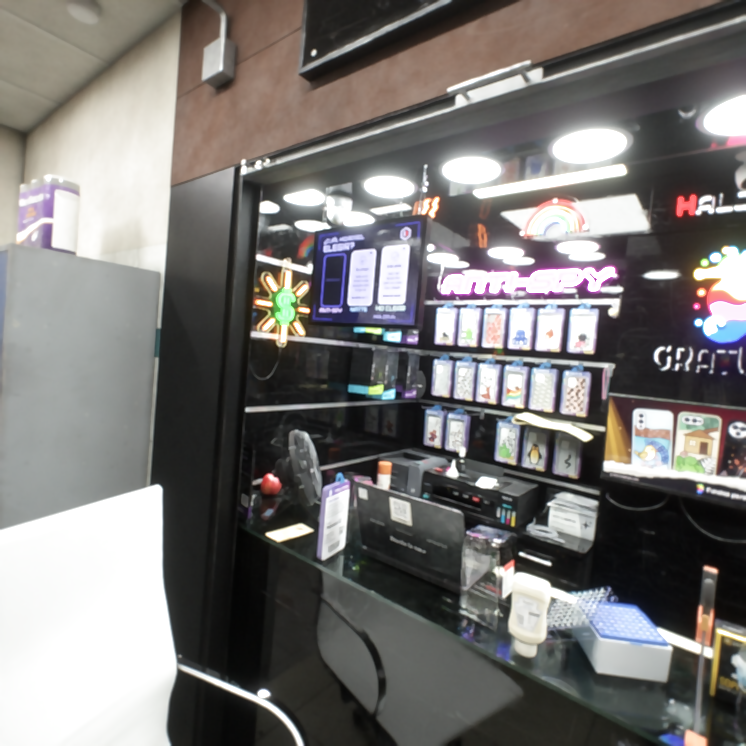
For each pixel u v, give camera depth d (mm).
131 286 1492
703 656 885
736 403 1563
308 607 1233
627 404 1687
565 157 1171
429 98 886
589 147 1108
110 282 1440
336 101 1046
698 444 1557
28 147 2610
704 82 760
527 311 2176
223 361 1332
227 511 1386
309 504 1509
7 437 1267
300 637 1250
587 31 705
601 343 2024
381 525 1209
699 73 739
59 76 2010
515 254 2237
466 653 938
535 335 2210
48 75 2009
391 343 2372
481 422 2376
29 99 2238
